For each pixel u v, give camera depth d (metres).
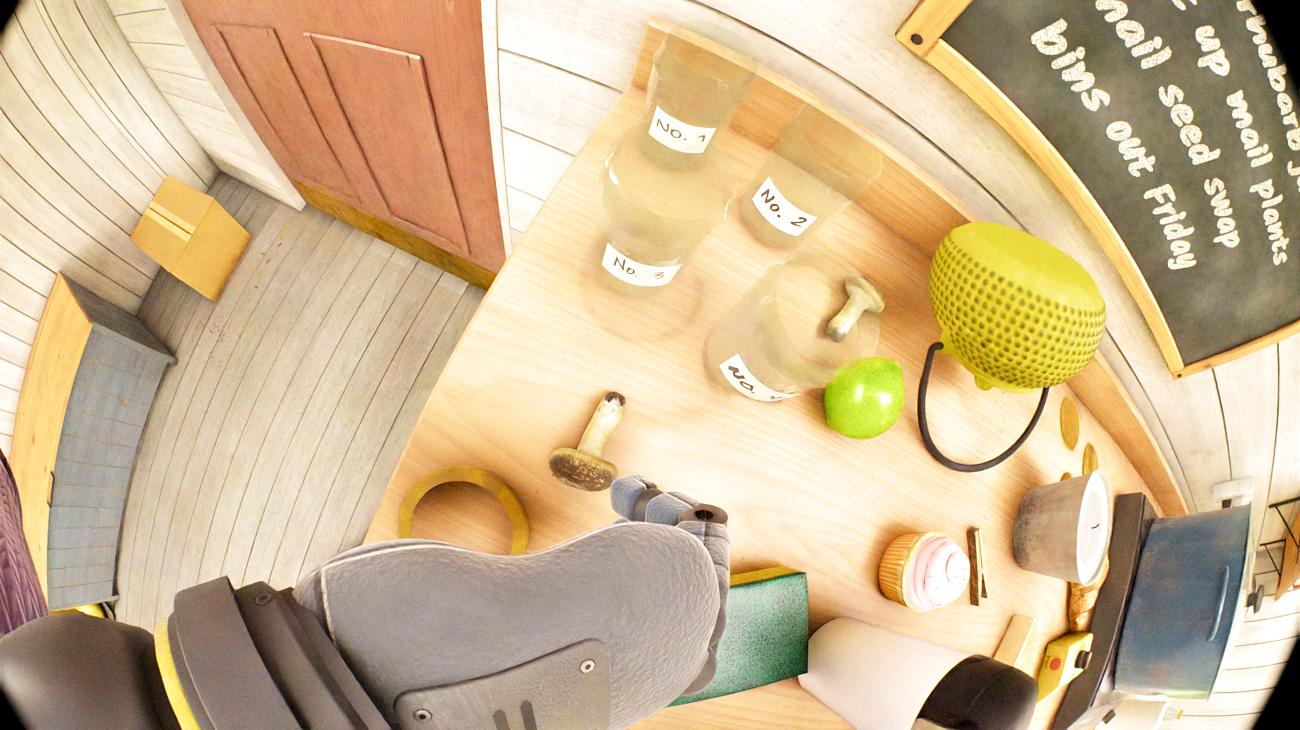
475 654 0.058
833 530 0.280
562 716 0.066
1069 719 0.249
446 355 1.134
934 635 0.276
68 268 0.502
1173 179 0.132
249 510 0.902
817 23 0.237
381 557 0.062
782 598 0.231
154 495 0.802
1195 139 0.092
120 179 0.617
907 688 0.156
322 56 0.465
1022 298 0.202
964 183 0.291
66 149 0.333
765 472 0.280
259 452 0.951
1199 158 0.098
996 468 0.327
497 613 0.063
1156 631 0.199
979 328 0.233
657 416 0.274
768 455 0.283
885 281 0.341
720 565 0.113
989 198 0.288
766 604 0.228
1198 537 0.200
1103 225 0.214
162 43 0.401
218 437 0.921
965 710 0.118
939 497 0.305
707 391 0.285
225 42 0.442
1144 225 0.183
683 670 0.086
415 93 0.508
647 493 0.159
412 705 0.050
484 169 0.639
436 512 0.234
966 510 0.308
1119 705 0.255
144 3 0.257
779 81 0.280
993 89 0.196
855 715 0.178
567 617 0.069
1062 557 0.247
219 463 0.905
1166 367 0.264
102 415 0.603
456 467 0.228
